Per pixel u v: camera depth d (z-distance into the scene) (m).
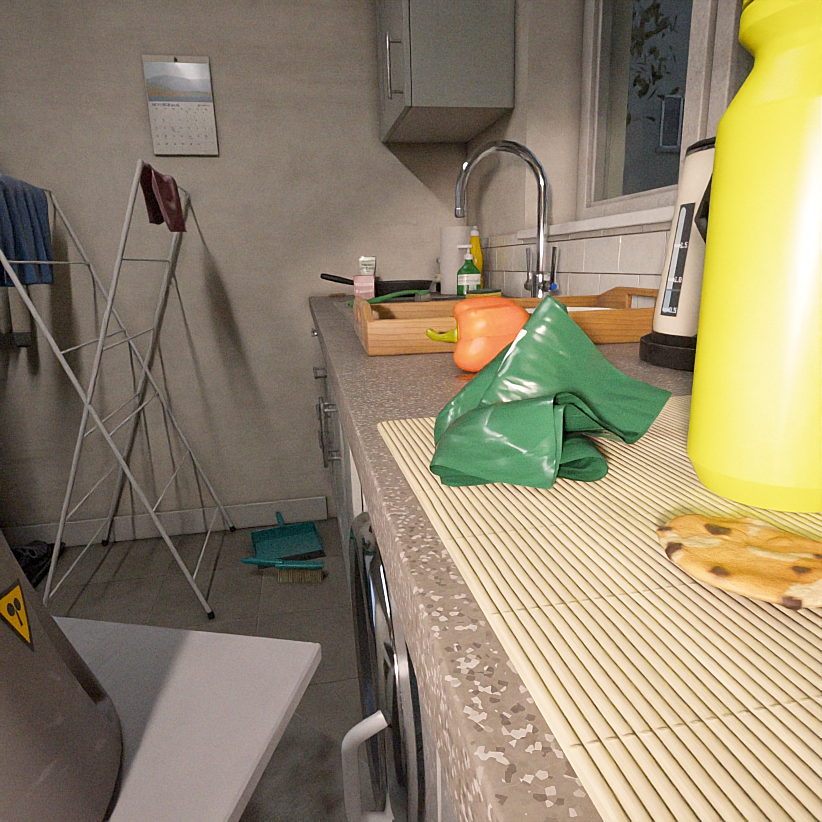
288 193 2.086
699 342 0.266
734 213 0.236
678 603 0.187
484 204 2.005
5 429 2.101
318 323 1.165
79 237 1.997
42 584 1.967
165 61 1.912
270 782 1.182
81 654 0.348
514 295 1.764
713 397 0.256
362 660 1.025
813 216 0.215
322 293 2.192
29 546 2.101
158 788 0.256
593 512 0.255
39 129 1.901
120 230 2.015
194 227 2.056
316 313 1.408
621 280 1.173
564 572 0.207
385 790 0.678
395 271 2.222
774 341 0.230
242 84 1.977
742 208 0.232
